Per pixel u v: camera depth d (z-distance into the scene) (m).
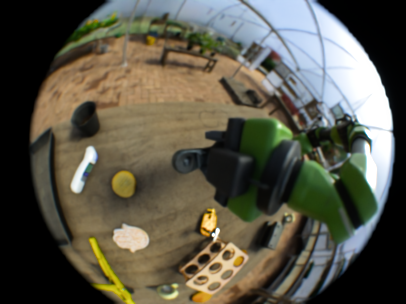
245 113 0.634
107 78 1.009
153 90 1.360
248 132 0.085
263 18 0.970
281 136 0.072
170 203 0.256
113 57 1.196
